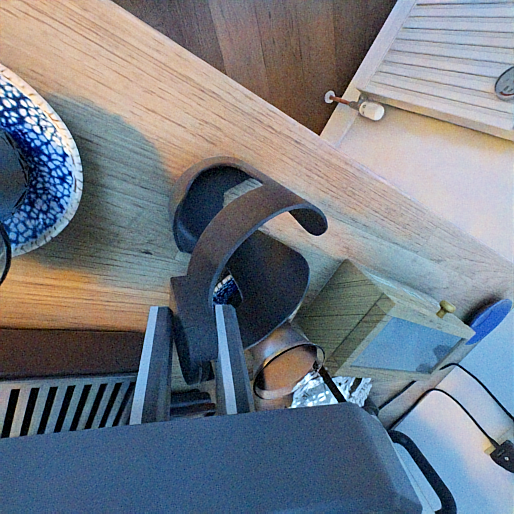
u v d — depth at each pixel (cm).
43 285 22.8
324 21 107.7
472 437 72.0
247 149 23.6
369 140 112.6
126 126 19.4
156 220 23.7
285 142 24.6
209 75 19.8
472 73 78.7
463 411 74.4
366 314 31.8
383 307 30.7
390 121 107.3
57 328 25.2
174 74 19.0
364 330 31.5
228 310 13.8
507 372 69.6
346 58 118.2
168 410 11.3
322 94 122.1
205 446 7.5
